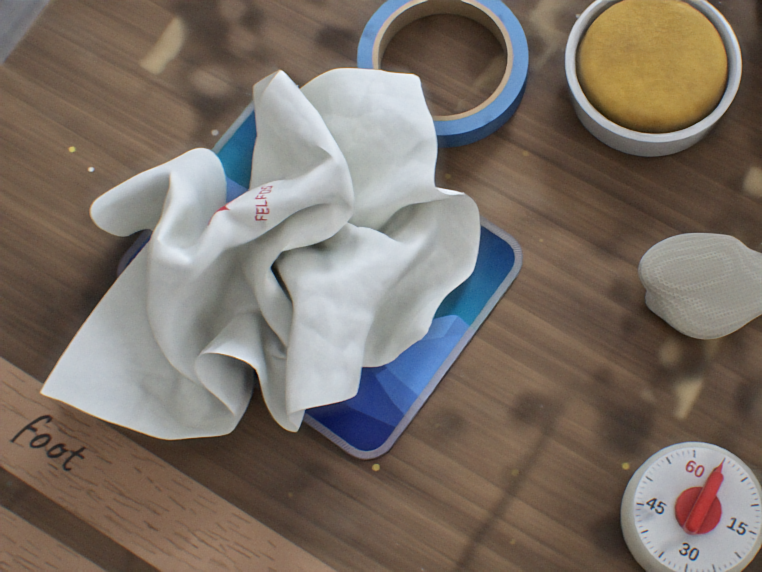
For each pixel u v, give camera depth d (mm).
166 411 741
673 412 756
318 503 741
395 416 753
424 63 827
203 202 741
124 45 832
